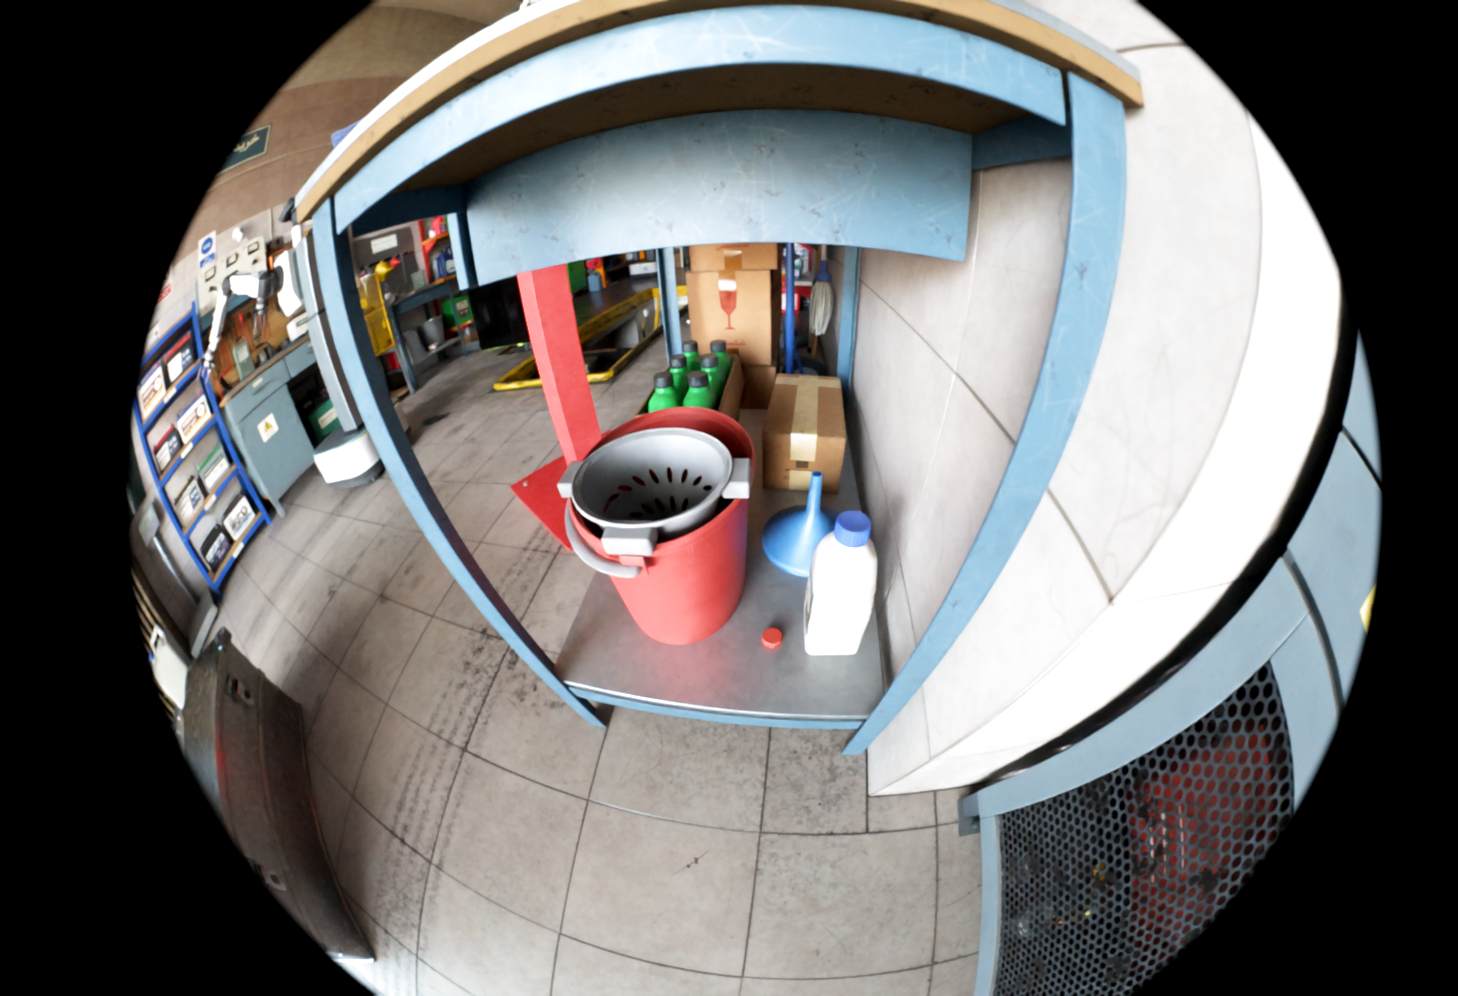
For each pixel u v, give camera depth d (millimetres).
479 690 625
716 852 435
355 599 752
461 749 513
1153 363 104
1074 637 159
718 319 1048
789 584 626
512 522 1043
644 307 4030
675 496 541
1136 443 123
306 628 618
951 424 370
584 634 547
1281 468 61
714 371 815
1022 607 221
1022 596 223
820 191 246
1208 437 76
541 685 658
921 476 466
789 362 1127
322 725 416
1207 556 106
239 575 664
